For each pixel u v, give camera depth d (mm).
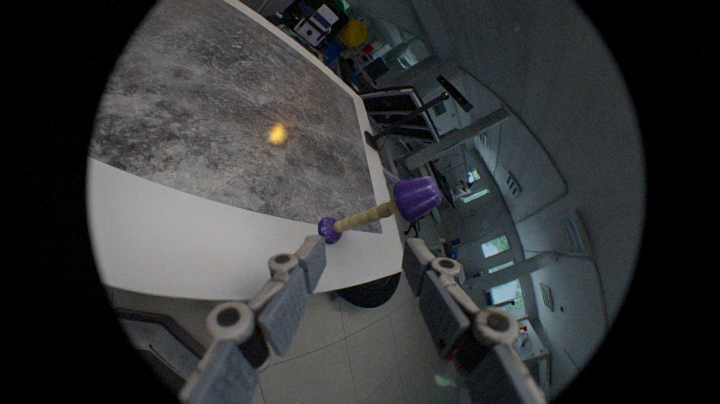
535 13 396
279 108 243
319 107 359
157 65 61
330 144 333
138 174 52
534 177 1905
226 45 163
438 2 1419
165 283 52
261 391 279
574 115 639
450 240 5271
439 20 1820
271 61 264
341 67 1640
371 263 279
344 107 490
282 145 222
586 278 718
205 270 85
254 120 190
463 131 2321
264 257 140
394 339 1093
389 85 3273
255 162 173
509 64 1191
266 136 201
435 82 2884
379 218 182
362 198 348
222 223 116
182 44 87
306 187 232
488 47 1338
